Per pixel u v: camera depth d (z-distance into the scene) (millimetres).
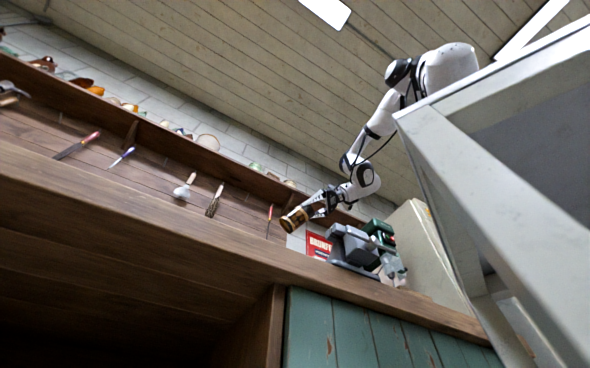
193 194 1366
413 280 1321
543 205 131
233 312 601
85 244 443
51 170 389
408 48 1924
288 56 1956
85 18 1800
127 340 694
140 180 1245
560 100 259
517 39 1829
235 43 1897
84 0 1737
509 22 1828
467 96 237
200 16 1791
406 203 1623
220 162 1492
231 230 494
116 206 402
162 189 1278
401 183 2730
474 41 1900
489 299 422
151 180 1281
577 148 294
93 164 1170
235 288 534
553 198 342
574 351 95
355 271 602
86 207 389
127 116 1313
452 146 197
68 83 1216
